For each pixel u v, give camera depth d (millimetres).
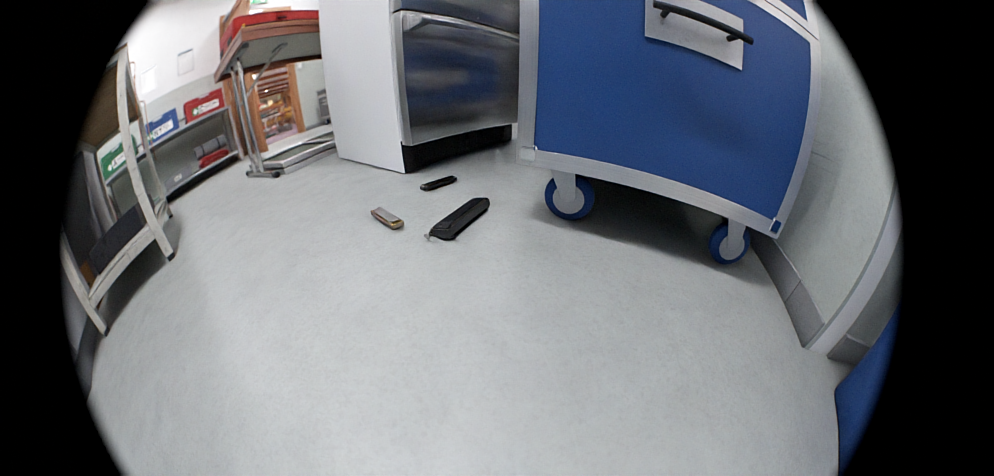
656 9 157
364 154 819
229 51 446
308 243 434
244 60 646
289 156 1082
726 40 128
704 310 282
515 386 227
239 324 263
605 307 304
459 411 207
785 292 258
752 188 223
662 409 186
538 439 183
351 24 497
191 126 1153
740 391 171
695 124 230
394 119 615
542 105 319
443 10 467
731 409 158
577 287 335
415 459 167
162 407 105
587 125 309
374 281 348
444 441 183
